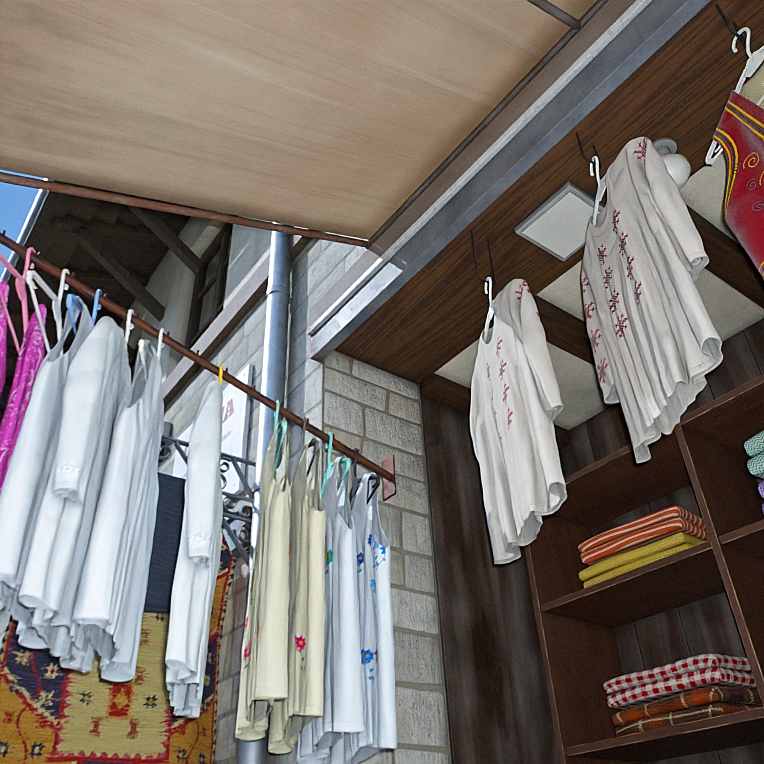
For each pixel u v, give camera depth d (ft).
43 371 4.344
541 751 7.557
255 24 5.184
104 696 6.856
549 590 8.471
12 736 6.288
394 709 4.673
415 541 7.992
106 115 5.481
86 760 6.519
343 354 8.811
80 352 4.470
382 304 7.767
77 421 4.213
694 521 7.585
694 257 4.444
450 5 5.656
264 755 6.528
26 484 3.971
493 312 6.664
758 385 6.943
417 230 7.375
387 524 7.864
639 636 8.544
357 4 5.339
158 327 15.803
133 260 17.544
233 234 13.361
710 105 6.173
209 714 7.473
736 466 7.833
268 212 7.223
